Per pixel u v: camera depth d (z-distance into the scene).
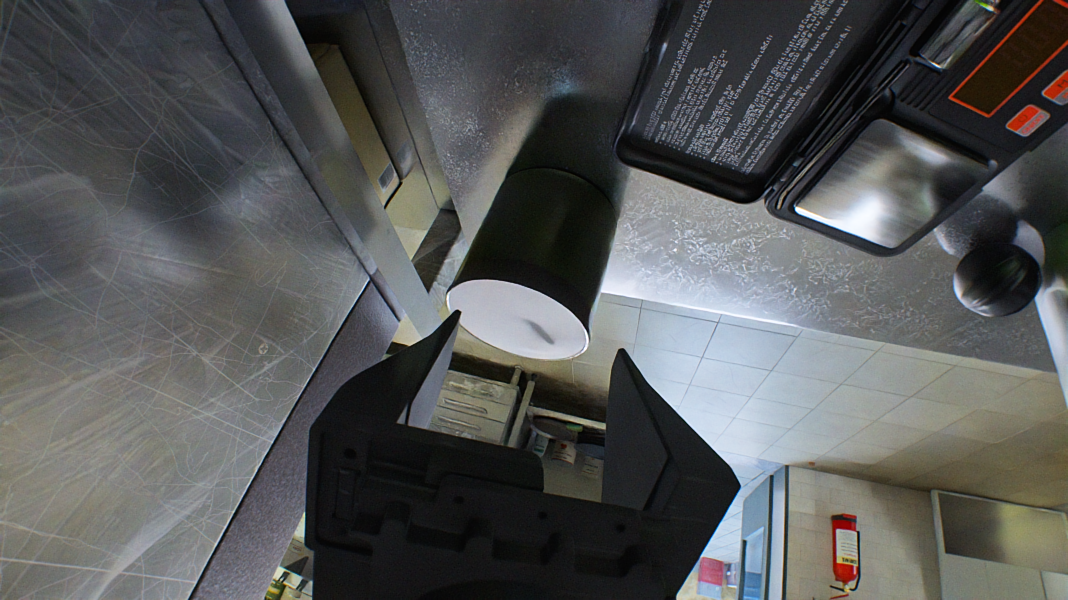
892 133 0.181
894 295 0.274
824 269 0.275
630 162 0.243
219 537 0.251
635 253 0.314
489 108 0.248
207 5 0.190
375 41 0.358
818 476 2.917
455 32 0.215
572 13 0.193
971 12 0.133
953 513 2.558
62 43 0.140
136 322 0.189
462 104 0.251
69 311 0.160
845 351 1.767
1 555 0.143
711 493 0.125
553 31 0.202
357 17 0.343
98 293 0.171
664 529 0.111
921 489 2.751
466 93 0.244
